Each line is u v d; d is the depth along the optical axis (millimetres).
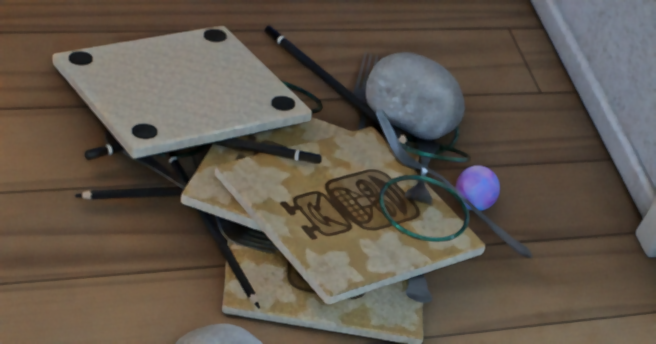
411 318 1114
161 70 1169
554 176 1278
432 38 1338
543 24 1393
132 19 1233
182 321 1062
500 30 1376
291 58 1264
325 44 1289
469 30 1362
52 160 1115
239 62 1198
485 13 1384
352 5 1332
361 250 1079
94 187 1112
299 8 1307
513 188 1253
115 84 1142
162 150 1092
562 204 1260
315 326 1089
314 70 1250
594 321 1189
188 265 1095
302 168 1126
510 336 1151
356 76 1276
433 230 1121
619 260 1240
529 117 1314
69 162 1119
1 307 1022
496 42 1363
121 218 1102
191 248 1105
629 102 1285
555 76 1360
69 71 1148
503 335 1149
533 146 1293
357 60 1289
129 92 1136
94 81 1141
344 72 1275
